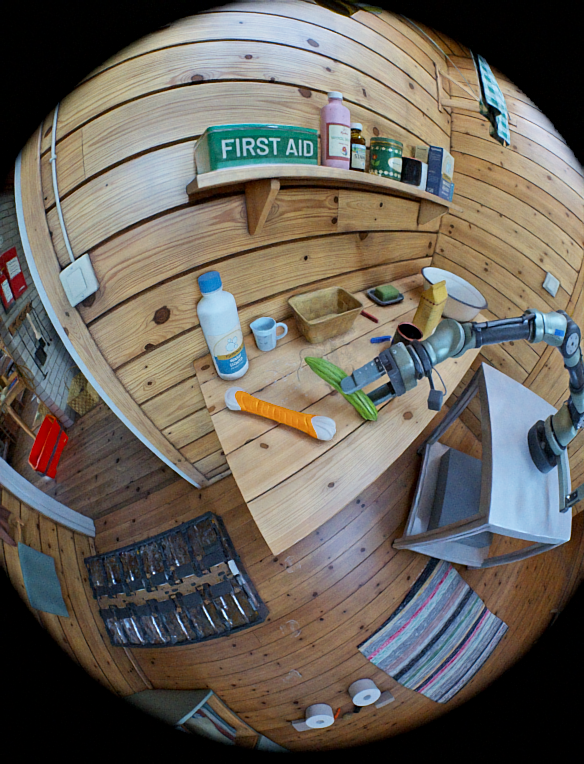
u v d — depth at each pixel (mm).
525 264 488
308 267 599
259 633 516
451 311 633
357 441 397
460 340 286
